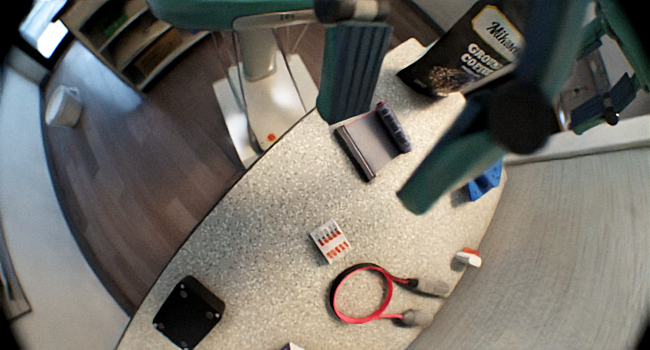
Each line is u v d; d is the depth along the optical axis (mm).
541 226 190
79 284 434
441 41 159
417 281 225
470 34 124
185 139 943
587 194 124
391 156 236
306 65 1141
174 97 919
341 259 216
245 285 188
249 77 808
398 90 246
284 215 202
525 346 102
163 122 901
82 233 661
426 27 1480
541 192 221
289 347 185
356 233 221
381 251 229
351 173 222
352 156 214
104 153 759
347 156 222
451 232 261
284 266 200
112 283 721
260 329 188
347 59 59
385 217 231
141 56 629
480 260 244
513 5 71
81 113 654
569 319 71
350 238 219
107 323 472
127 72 694
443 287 233
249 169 196
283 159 204
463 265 269
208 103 981
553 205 185
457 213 265
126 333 131
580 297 73
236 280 186
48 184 433
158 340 148
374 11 51
